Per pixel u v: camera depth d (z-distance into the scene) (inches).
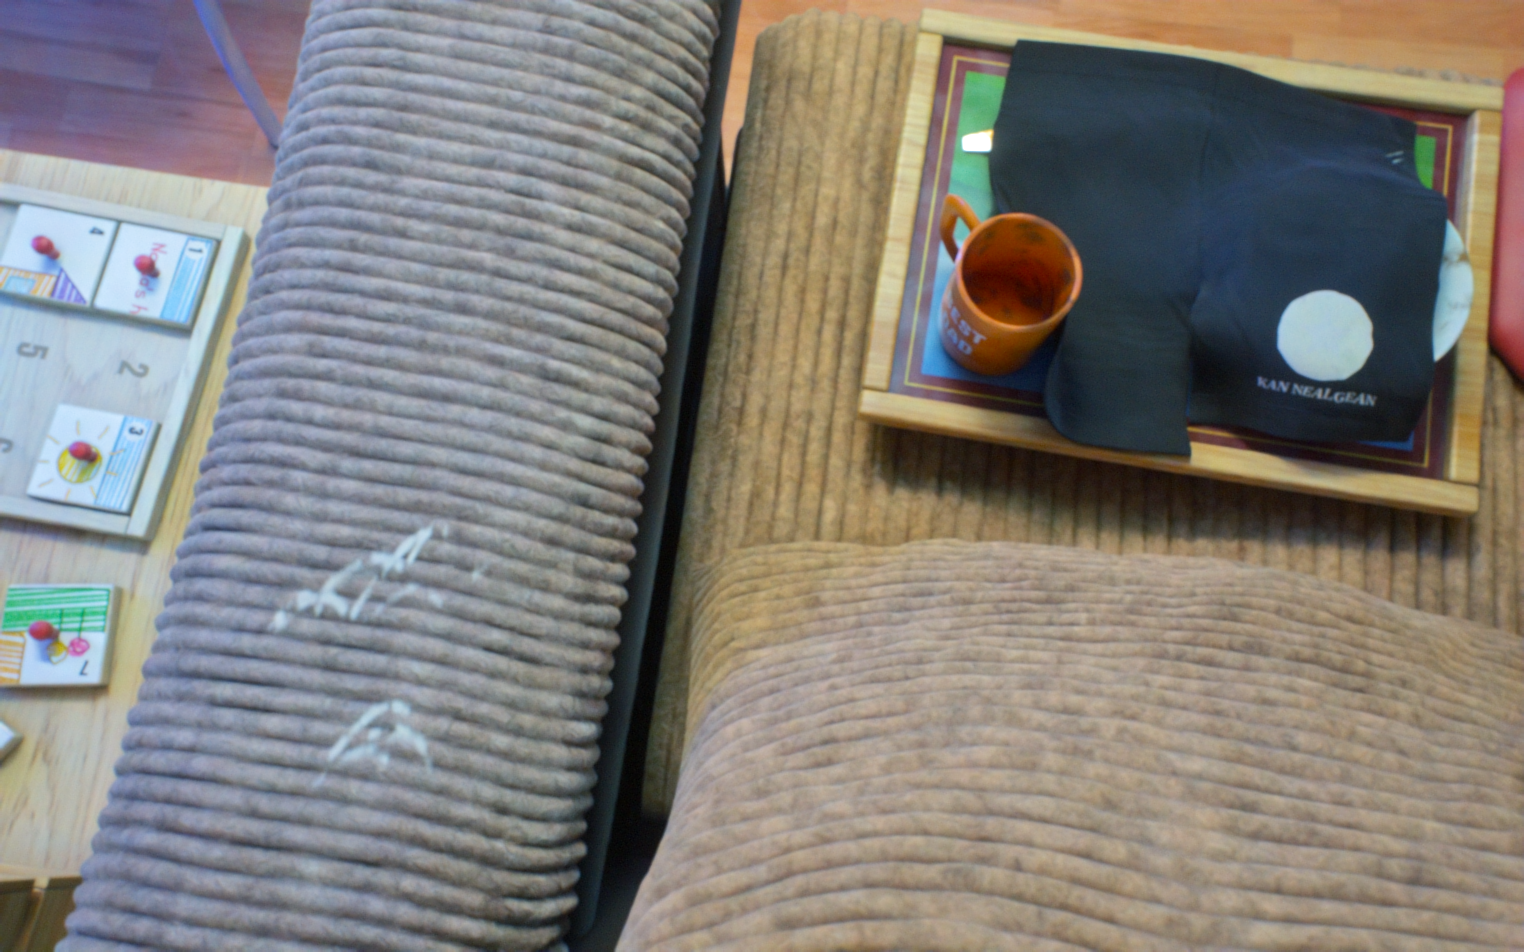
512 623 28.19
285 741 27.31
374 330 29.54
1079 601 29.76
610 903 33.95
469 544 28.42
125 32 61.32
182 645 28.37
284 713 27.47
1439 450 36.32
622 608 31.82
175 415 35.24
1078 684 26.62
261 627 27.93
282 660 27.76
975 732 25.12
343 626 27.82
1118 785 24.08
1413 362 33.94
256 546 28.41
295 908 26.40
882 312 36.42
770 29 41.88
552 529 28.76
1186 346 36.47
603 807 31.15
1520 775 25.94
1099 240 37.12
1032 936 20.72
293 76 60.83
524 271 30.09
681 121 32.51
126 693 33.92
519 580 28.48
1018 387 36.43
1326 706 26.60
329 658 27.61
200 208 37.46
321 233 30.44
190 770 27.15
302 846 26.58
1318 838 23.21
